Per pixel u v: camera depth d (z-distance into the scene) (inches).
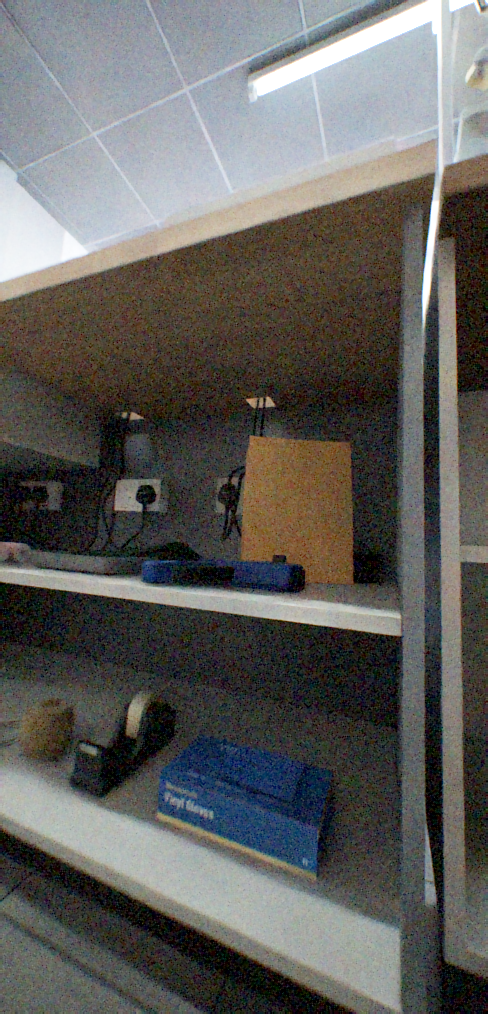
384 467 34.94
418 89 70.48
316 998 14.72
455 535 15.42
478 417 32.52
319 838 17.19
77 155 86.37
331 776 20.74
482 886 16.10
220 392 36.39
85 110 77.13
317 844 16.84
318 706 34.28
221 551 40.17
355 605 16.77
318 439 37.76
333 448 28.17
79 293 22.69
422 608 13.45
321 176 16.15
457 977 14.37
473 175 14.85
